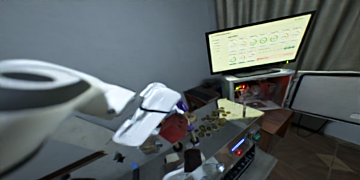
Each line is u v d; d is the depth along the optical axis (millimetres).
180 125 232
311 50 683
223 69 663
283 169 731
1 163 93
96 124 998
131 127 213
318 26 614
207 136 319
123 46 944
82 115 946
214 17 1259
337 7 557
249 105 821
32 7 634
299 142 895
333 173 664
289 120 835
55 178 978
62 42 743
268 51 594
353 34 556
